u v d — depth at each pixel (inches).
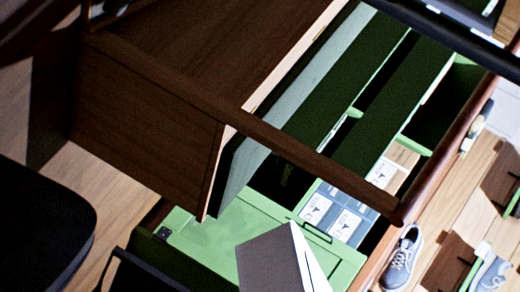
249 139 123.31
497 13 89.77
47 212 49.30
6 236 47.82
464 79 214.72
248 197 180.02
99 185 150.34
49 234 48.13
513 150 218.18
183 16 126.12
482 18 89.42
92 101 126.13
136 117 123.99
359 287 174.31
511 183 213.00
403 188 196.68
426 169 117.06
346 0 137.59
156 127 123.31
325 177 114.99
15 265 46.37
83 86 125.36
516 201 208.33
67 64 122.02
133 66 119.48
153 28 124.18
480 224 205.70
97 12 119.02
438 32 53.75
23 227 48.43
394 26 129.87
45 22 112.39
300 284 2.80
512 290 198.07
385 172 189.94
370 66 125.30
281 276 2.87
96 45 120.42
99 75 122.89
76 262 47.90
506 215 206.46
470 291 191.00
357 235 181.30
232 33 125.90
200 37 124.64
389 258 193.69
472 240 203.15
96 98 125.47
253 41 125.73
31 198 49.92
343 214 183.39
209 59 122.90
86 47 121.22
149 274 168.70
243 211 178.49
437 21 53.78
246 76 122.37
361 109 215.09
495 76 127.21
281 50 125.68
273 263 2.93
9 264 46.38
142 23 124.34
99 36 120.06
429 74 126.21
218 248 173.43
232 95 120.36
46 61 117.06
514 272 200.52
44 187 50.71
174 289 167.78
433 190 204.37
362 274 175.87
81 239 48.17
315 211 182.74
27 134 121.97
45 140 127.06
